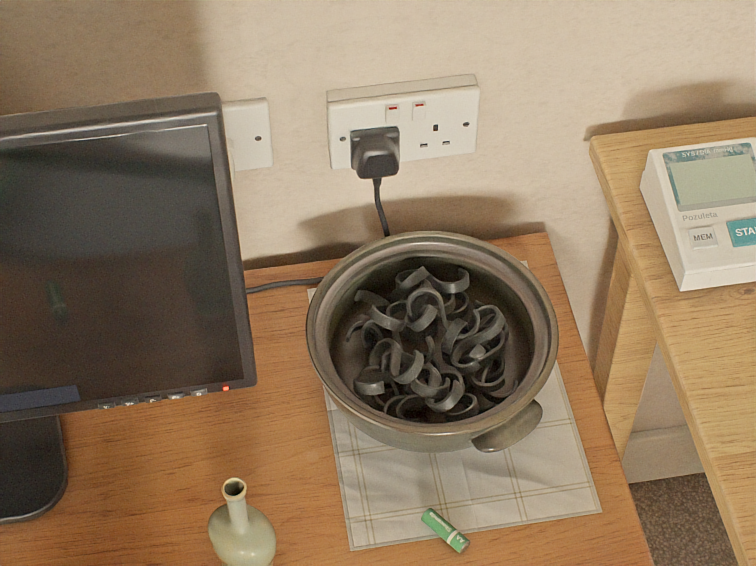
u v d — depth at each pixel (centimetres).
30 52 115.9
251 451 126.1
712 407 112.9
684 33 127.7
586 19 124.1
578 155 138.5
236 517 110.3
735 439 110.9
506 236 146.7
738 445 110.6
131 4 113.8
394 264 133.9
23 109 120.7
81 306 109.6
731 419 112.2
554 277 139.7
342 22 119.4
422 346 132.2
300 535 120.6
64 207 99.9
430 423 121.1
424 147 130.0
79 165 96.7
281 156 131.1
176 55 119.0
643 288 122.0
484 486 123.8
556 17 123.3
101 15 114.2
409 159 130.9
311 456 125.8
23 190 97.8
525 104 131.4
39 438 125.2
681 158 123.3
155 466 125.0
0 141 93.6
